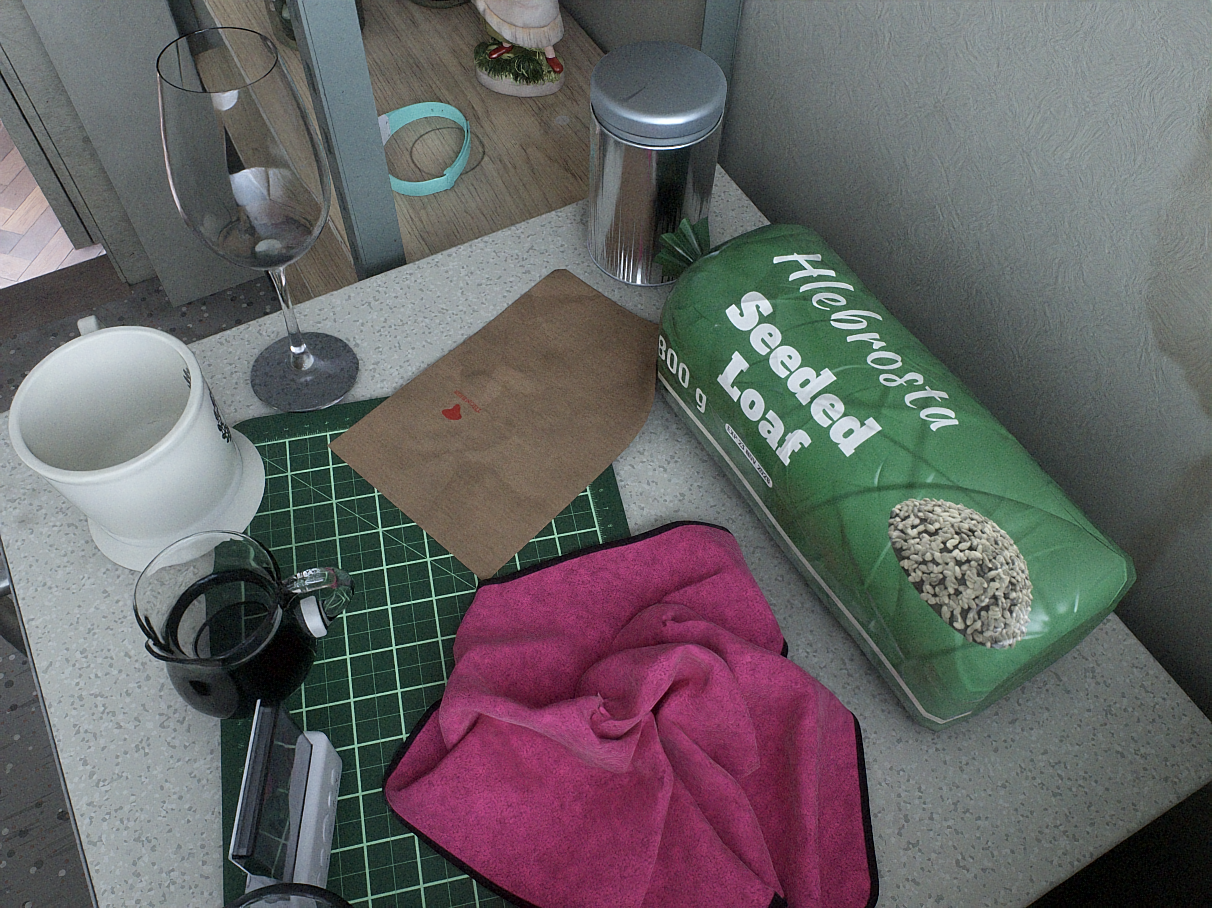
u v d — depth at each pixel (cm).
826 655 57.7
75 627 57.6
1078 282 56.3
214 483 57.5
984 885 51.2
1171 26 45.5
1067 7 49.9
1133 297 53.3
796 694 52.4
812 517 53.4
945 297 66.9
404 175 85.6
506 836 50.7
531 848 51.0
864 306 55.9
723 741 52.8
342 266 124.2
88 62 141.6
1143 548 60.0
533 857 50.9
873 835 52.4
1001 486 49.5
